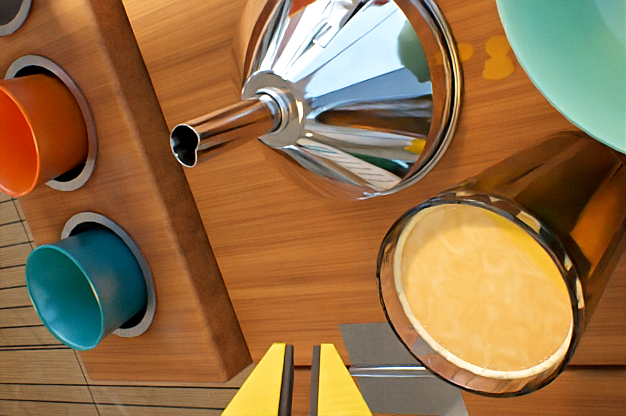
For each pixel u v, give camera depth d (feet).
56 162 1.709
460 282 0.986
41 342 7.115
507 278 0.946
